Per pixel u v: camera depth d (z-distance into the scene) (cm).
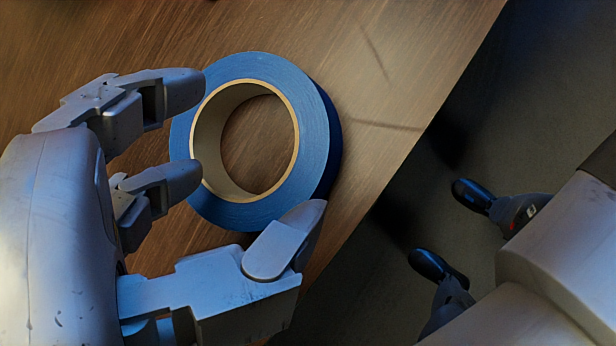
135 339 8.3
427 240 97.3
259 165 26.0
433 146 97.4
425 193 97.9
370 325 101.8
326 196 24.3
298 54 25.2
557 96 85.3
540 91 87.1
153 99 15.5
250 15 26.6
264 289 10.0
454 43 21.6
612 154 5.2
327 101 22.3
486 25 20.8
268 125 25.8
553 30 85.2
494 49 91.6
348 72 23.9
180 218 28.3
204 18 28.1
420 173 98.5
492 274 90.6
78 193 8.2
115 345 7.0
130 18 31.2
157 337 9.6
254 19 26.5
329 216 24.1
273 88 21.8
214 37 27.7
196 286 9.6
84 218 7.9
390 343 99.5
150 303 8.8
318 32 24.7
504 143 90.7
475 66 93.6
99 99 12.3
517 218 40.7
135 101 13.4
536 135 87.5
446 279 83.8
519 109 89.3
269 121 25.8
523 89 88.8
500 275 6.6
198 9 28.4
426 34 22.2
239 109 26.6
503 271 6.2
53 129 10.0
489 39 92.1
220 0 27.6
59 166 8.4
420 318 96.9
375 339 101.1
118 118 12.3
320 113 20.7
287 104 21.4
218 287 9.7
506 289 5.8
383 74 23.1
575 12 82.6
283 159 25.4
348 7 24.0
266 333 11.1
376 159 23.2
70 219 7.6
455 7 21.5
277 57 21.7
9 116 39.6
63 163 8.5
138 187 17.0
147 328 8.7
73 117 10.8
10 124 39.4
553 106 85.7
